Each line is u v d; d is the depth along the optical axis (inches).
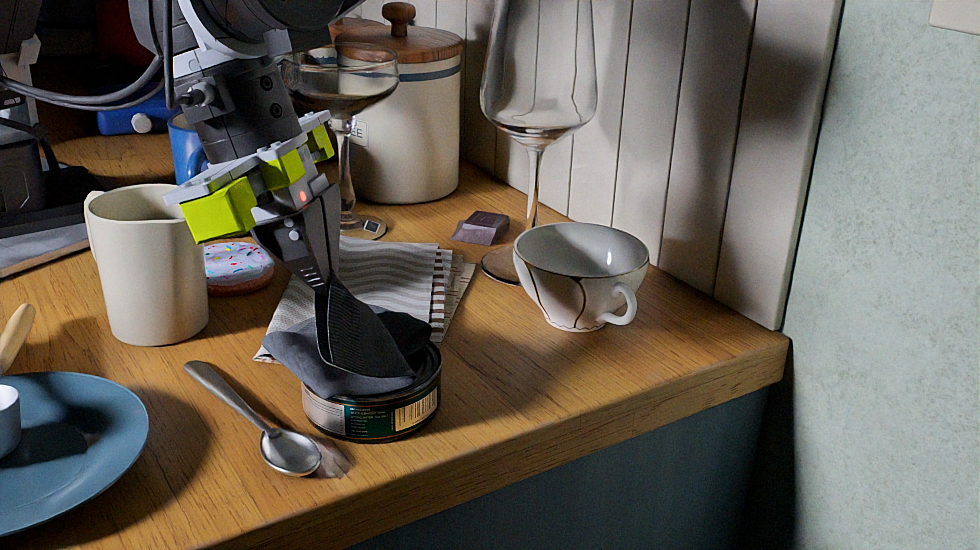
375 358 20.84
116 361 23.82
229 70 18.73
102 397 21.34
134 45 46.95
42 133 30.44
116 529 18.17
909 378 23.11
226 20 17.33
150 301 23.83
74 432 20.69
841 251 24.06
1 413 19.05
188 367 23.38
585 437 22.82
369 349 20.92
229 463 20.16
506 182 36.64
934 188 21.46
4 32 27.19
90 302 26.69
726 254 27.10
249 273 27.49
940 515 23.18
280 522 18.67
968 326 21.46
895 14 21.38
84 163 37.46
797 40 23.38
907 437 23.53
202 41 17.93
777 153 24.69
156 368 23.57
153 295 23.77
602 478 24.48
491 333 25.74
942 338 22.09
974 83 20.14
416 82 32.33
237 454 20.45
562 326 25.91
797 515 27.41
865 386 24.31
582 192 32.47
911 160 21.81
